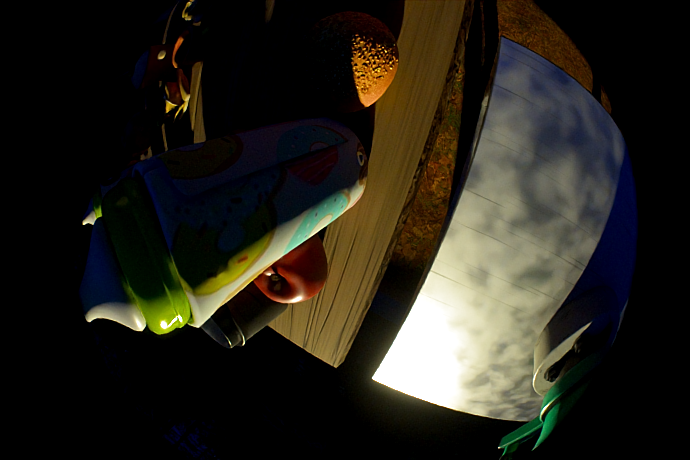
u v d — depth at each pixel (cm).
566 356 15.2
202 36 17.0
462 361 26.6
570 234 16.3
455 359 27.0
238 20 17.8
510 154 17.0
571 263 16.9
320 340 30.1
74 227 153.7
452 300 24.2
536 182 16.6
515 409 25.9
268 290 19.6
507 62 13.9
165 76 23.3
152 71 19.5
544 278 18.8
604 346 9.4
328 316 27.4
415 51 13.9
